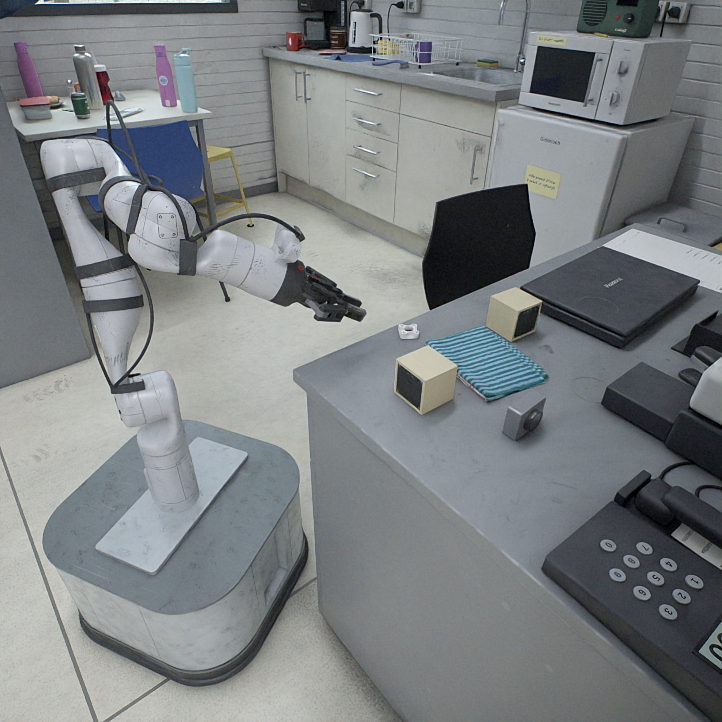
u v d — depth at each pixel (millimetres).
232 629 1076
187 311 2421
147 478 1116
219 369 2068
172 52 2982
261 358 2135
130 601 985
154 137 1980
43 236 1796
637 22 1832
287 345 2215
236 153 3504
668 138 2032
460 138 2383
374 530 845
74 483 1586
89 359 2101
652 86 1862
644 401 737
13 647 1191
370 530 857
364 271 2798
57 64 2669
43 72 2648
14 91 2609
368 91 2676
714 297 1082
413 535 749
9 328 1862
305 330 2313
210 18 3021
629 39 1804
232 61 3212
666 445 713
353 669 1175
